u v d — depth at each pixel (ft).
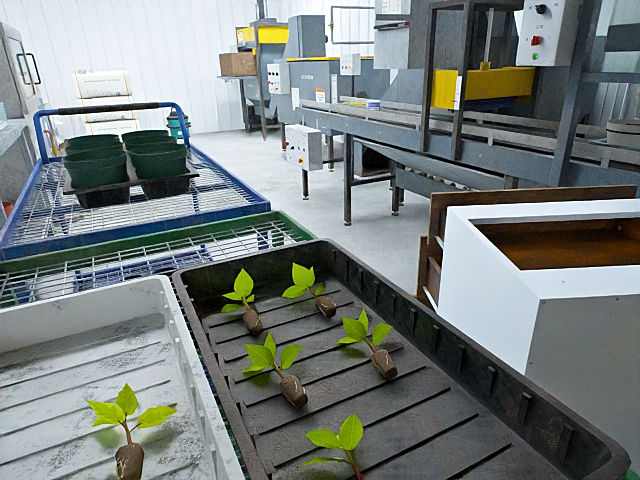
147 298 2.154
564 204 3.448
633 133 4.645
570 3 4.417
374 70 14.751
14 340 1.930
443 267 3.653
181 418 1.540
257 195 3.903
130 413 1.449
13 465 1.377
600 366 2.334
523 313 2.308
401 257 8.764
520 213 3.282
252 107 24.381
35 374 1.769
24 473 1.349
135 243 3.025
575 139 6.254
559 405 1.301
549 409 1.312
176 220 3.389
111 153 4.146
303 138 10.679
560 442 1.281
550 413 1.310
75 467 1.354
